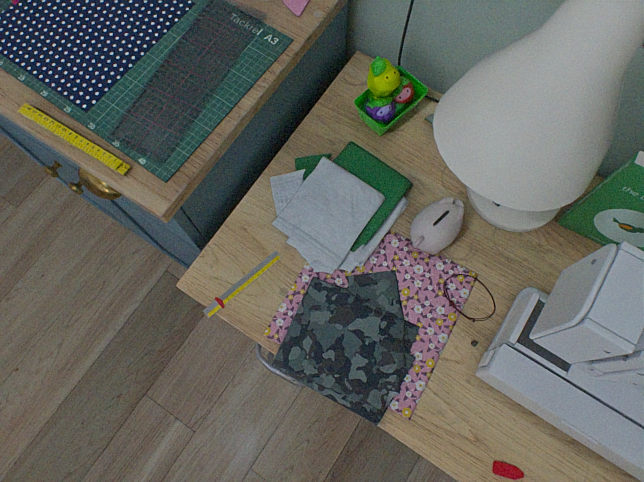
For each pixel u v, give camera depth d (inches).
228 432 54.25
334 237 29.86
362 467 52.81
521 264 30.00
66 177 52.14
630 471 24.58
